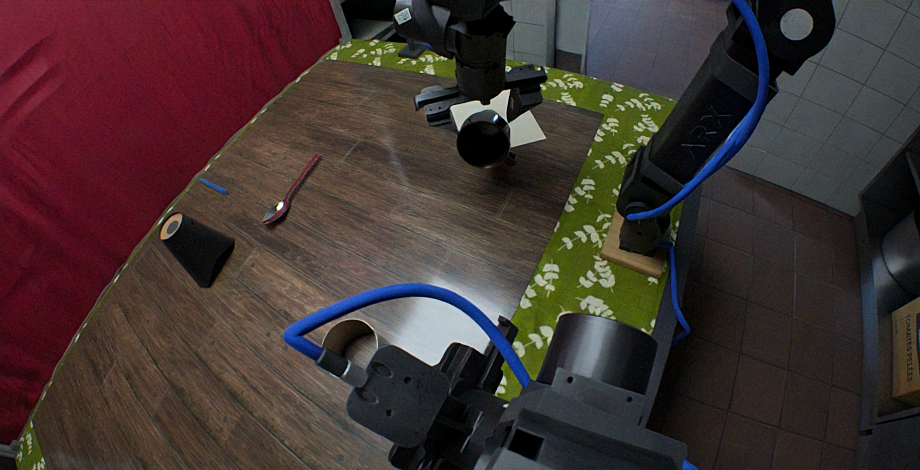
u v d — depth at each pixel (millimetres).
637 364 166
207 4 599
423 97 423
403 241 556
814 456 749
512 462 91
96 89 453
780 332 1003
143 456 374
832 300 1018
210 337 489
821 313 1003
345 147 699
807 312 1018
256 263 563
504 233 544
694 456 849
